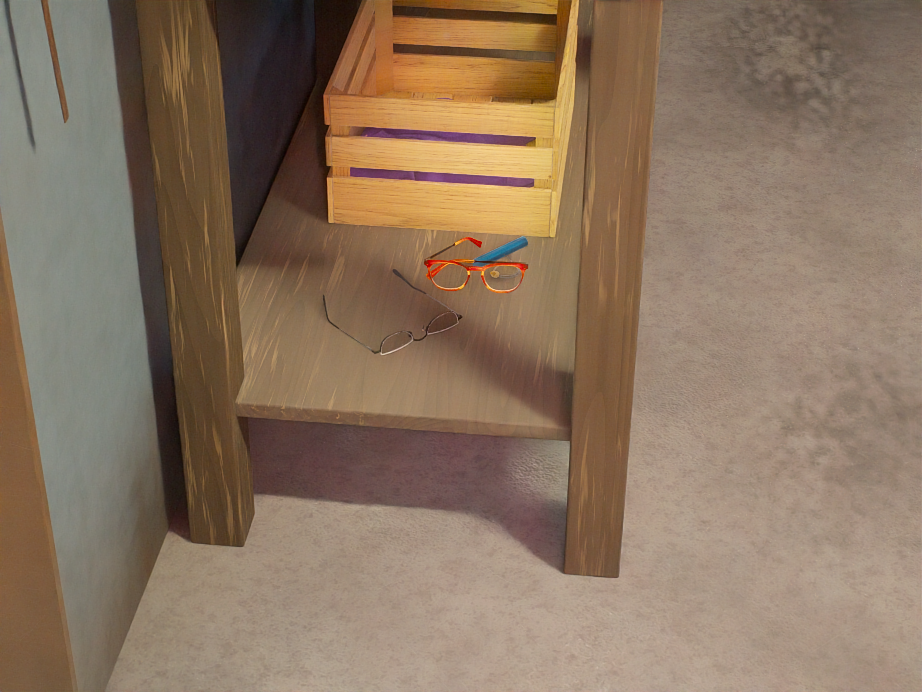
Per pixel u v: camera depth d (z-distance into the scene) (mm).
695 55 3455
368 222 2454
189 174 1921
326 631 2094
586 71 2880
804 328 2646
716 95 3307
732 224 2904
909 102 3287
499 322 2254
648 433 2424
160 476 2190
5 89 1561
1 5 1537
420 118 2354
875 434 2425
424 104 2341
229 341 2053
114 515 1999
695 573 2184
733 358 2578
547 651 2068
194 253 1977
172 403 2223
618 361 1991
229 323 2046
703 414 2462
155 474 2165
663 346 2603
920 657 2063
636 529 2254
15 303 1620
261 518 2267
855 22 3593
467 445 2399
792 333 2634
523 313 2272
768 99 3294
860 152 3119
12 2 1563
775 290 2734
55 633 1836
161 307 2138
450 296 2305
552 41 2714
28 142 1629
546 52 2940
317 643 2076
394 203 2432
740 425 2441
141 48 1842
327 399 2112
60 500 1799
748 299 2712
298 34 2865
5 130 1568
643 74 1791
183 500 2297
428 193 2417
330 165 2410
